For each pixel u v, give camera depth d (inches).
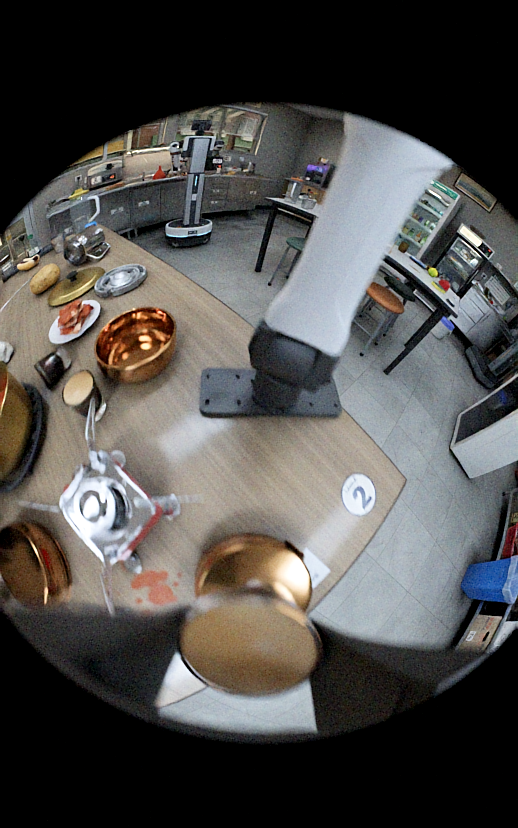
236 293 61.36
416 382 63.38
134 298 14.09
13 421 6.12
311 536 10.05
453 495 48.97
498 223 32.96
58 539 6.87
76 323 11.07
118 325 11.31
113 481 7.25
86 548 7.26
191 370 12.39
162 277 15.72
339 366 56.78
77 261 15.15
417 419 56.43
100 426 9.91
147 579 7.55
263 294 63.59
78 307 10.88
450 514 46.15
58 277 13.22
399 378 61.51
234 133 46.46
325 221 3.53
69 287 12.59
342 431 12.82
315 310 5.67
